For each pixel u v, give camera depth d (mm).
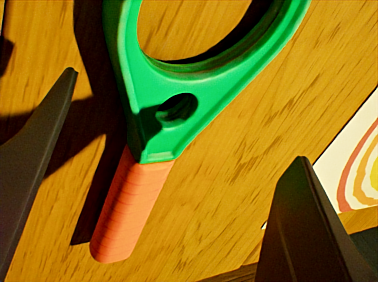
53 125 97
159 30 143
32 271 211
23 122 145
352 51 197
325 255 113
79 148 165
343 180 293
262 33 153
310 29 174
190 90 151
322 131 236
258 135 212
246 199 254
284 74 187
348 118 239
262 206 270
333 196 306
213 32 153
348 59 200
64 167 169
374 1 179
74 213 192
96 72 143
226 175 225
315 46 183
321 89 207
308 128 228
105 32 130
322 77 201
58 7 122
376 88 227
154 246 246
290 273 123
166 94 147
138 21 137
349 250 112
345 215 349
